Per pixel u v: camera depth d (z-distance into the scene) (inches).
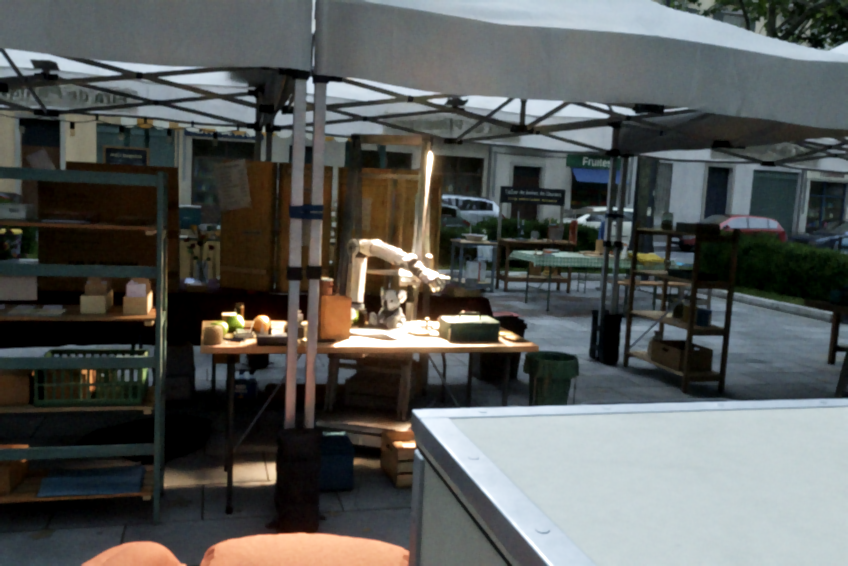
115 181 115.70
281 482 121.56
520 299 432.56
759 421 24.81
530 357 148.20
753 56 139.68
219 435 169.93
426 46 123.47
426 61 123.74
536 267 477.40
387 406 171.76
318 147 121.40
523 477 18.66
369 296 194.06
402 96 183.34
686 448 21.60
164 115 225.01
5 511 125.95
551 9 147.05
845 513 17.46
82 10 107.94
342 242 170.38
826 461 21.10
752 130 198.94
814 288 455.49
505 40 126.68
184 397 191.02
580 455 20.52
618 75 133.44
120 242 176.88
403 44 122.61
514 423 23.16
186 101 224.81
